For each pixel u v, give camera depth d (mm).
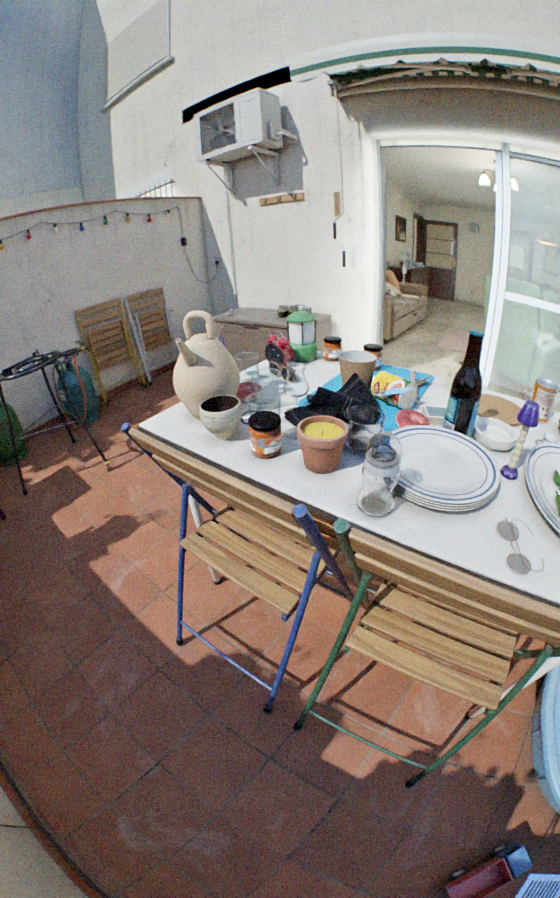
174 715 810
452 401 644
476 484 524
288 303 2968
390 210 4821
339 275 2527
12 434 1602
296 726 754
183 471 683
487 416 763
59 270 2105
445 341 3922
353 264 2402
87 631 1052
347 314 2673
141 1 1274
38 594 1173
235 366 798
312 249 2536
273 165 2234
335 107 1669
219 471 531
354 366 821
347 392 856
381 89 1354
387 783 585
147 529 1522
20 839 259
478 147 1390
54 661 923
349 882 321
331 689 876
